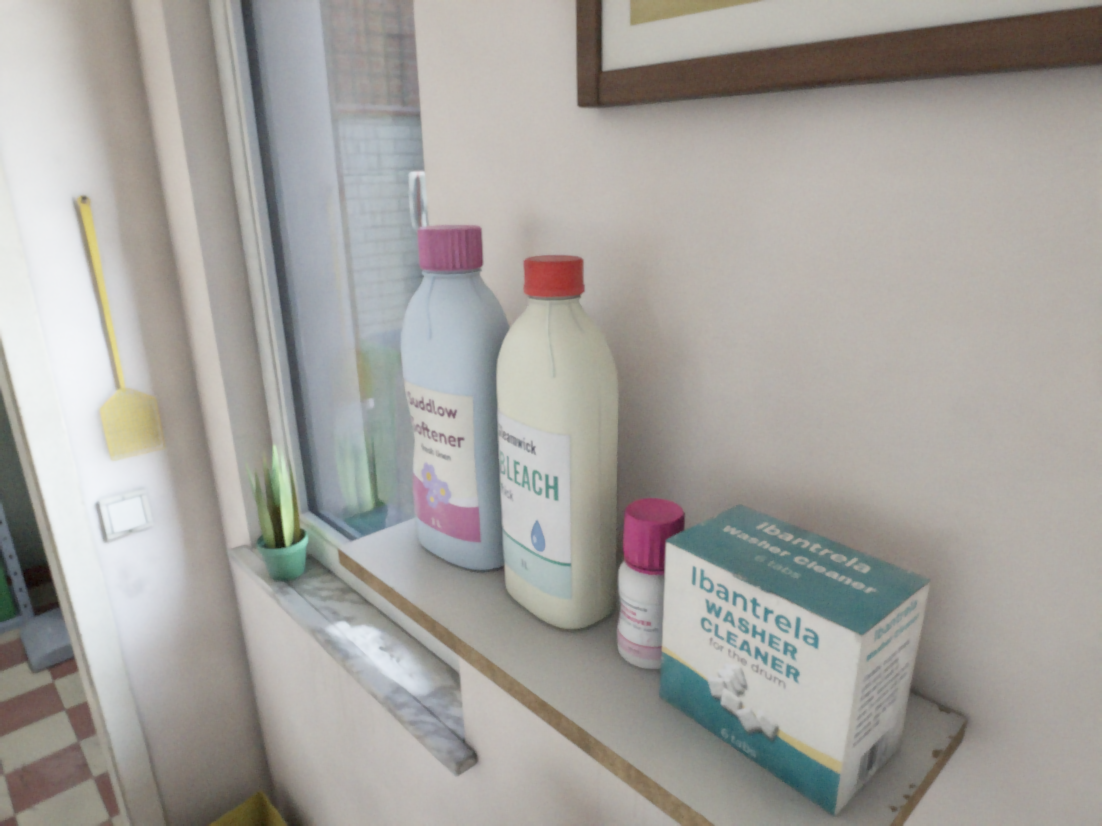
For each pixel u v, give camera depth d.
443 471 0.582
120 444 1.346
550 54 0.549
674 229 0.504
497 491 0.576
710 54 0.433
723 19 0.422
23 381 1.218
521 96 0.582
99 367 1.303
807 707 0.362
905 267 0.396
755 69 0.410
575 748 0.745
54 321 1.239
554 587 0.506
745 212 0.460
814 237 0.431
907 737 0.413
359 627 1.159
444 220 0.697
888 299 0.407
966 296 0.377
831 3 0.375
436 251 0.532
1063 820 0.401
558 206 0.581
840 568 0.381
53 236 1.210
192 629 1.533
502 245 0.643
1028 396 0.367
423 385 0.566
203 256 1.233
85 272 1.254
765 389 0.480
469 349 0.533
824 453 0.459
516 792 0.859
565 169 0.566
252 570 1.331
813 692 0.357
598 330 0.478
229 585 1.568
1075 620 0.374
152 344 1.355
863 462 0.441
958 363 0.388
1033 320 0.357
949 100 0.361
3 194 1.142
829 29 0.379
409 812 1.129
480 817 0.947
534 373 0.468
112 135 1.235
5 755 2.247
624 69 0.476
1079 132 0.326
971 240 0.369
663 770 0.395
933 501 0.415
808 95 0.413
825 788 0.364
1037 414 0.366
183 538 1.477
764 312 0.467
